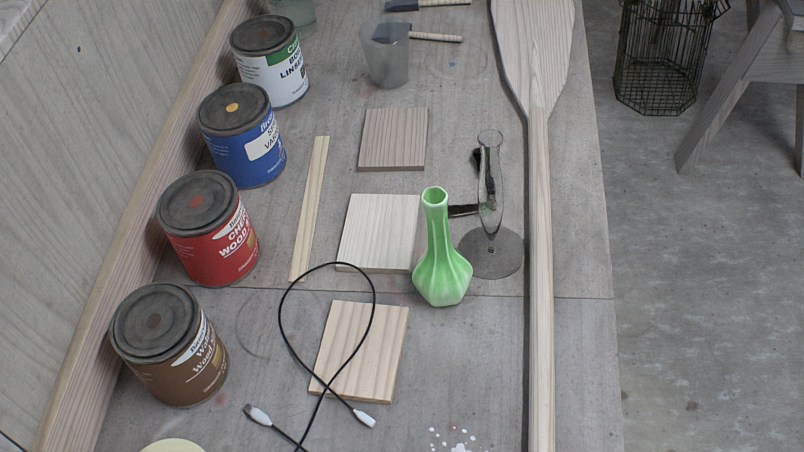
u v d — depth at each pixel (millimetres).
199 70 1110
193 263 916
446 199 777
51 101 756
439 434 795
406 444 792
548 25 1221
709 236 2016
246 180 1051
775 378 1711
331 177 1065
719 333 1815
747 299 1869
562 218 972
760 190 2104
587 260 924
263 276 962
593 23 2711
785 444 1598
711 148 2234
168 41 1036
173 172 1033
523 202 997
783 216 2031
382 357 852
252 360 881
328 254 974
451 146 1081
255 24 1141
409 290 924
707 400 1702
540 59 1162
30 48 710
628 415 1705
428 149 1081
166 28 1026
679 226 2051
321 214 1021
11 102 685
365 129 1106
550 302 860
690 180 2158
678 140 2271
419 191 1029
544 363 805
